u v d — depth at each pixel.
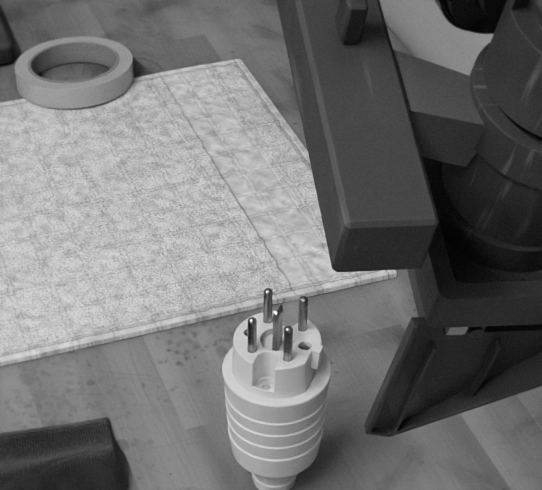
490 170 0.491
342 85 0.461
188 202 1.063
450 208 0.517
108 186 1.078
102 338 0.942
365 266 0.447
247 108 1.168
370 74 0.466
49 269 0.998
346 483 0.849
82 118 1.152
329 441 0.876
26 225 1.038
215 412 0.895
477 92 0.481
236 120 1.153
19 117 1.153
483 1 0.482
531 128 0.467
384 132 0.451
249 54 1.245
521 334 0.534
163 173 1.092
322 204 0.457
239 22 1.291
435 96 0.475
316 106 0.459
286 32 0.501
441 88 0.479
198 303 0.971
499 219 0.504
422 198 0.437
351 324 0.963
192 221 1.044
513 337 0.535
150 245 1.021
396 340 0.951
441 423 0.890
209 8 1.312
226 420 0.890
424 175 0.443
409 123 0.455
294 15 0.486
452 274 0.500
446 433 0.883
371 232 0.432
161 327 0.953
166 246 1.021
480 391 0.559
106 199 1.065
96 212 1.052
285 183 1.084
